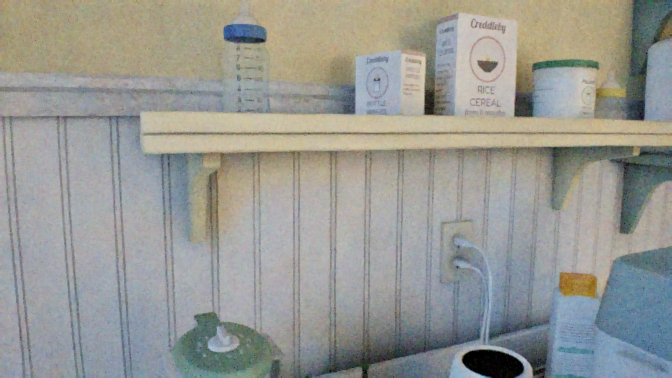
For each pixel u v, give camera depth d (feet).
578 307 2.347
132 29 1.992
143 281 2.128
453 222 2.784
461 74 2.314
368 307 2.626
